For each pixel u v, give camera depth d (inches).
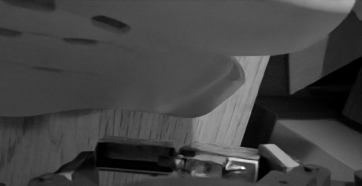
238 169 5.51
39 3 6.62
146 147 7.20
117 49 4.67
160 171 6.39
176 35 4.63
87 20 4.08
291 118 50.26
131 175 9.63
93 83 5.01
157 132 9.50
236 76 7.73
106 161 6.86
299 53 22.48
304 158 44.82
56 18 3.87
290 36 5.26
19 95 4.94
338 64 24.88
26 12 3.65
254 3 4.48
